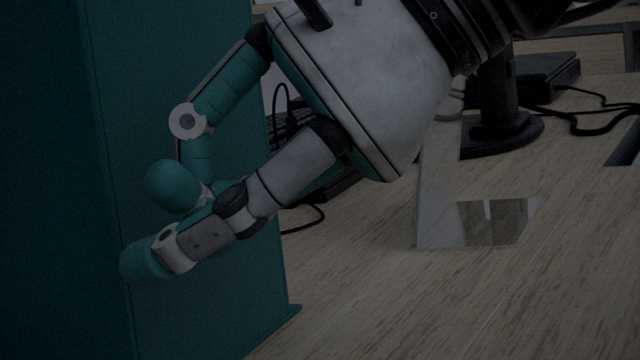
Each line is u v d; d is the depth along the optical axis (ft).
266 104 15.619
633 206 3.135
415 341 2.284
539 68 5.220
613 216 3.055
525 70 5.208
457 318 2.391
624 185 3.390
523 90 5.084
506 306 2.432
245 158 2.347
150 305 1.990
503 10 1.695
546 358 2.113
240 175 2.324
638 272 2.553
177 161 1.740
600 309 2.342
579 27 11.713
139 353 1.953
